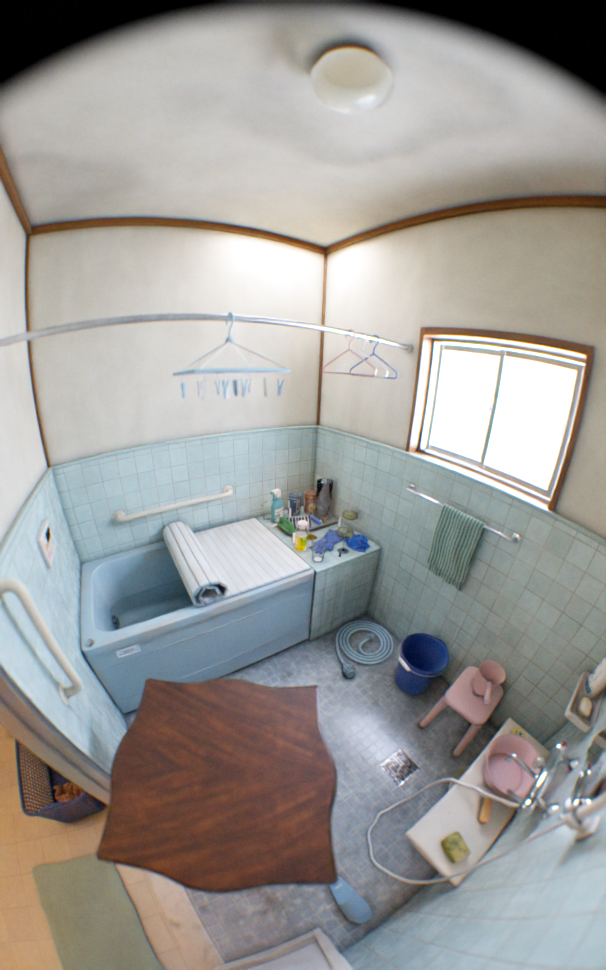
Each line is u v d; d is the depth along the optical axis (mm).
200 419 1736
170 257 1122
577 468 862
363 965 388
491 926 267
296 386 1969
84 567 1647
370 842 958
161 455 1686
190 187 723
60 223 684
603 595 841
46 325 976
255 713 852
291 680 1760
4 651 491
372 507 1949
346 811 1102
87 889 626
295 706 879
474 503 1316
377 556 2000
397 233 1066
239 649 1695
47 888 554
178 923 608
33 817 818
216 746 749
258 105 293
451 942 298
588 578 893
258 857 498
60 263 833
